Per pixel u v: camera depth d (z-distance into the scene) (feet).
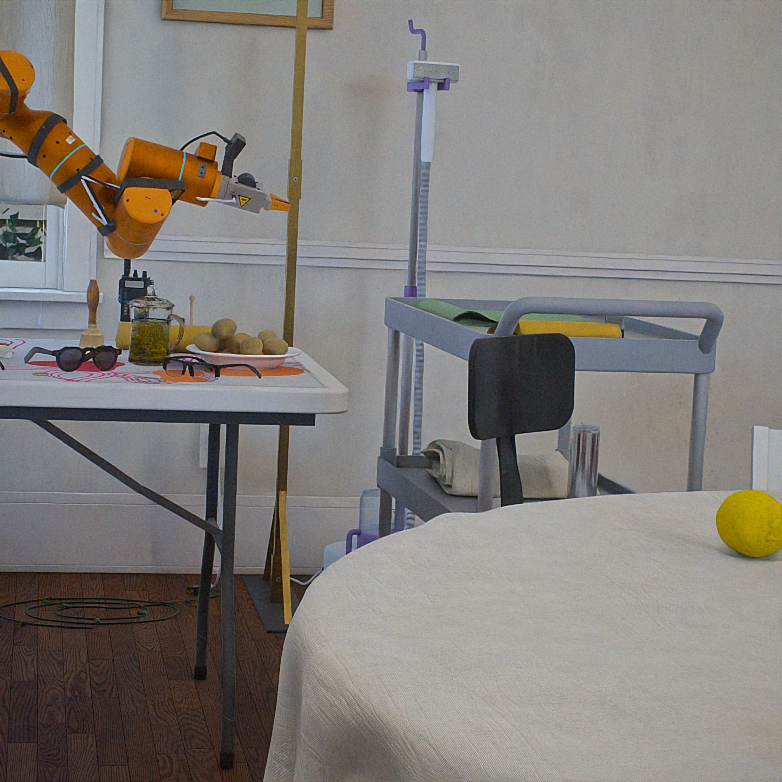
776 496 8.059
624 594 6.159
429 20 17.070
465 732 4.520
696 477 11.277
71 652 14.452
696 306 10.844
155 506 17.165
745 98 17.684
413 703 4.739
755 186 17.813
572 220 17.544
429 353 17.471
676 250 17.758
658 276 17.719
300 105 15.748
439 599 5.957
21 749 12.103
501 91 17.270
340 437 17.426
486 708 4.772
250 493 17.347
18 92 12.589
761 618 5.917
